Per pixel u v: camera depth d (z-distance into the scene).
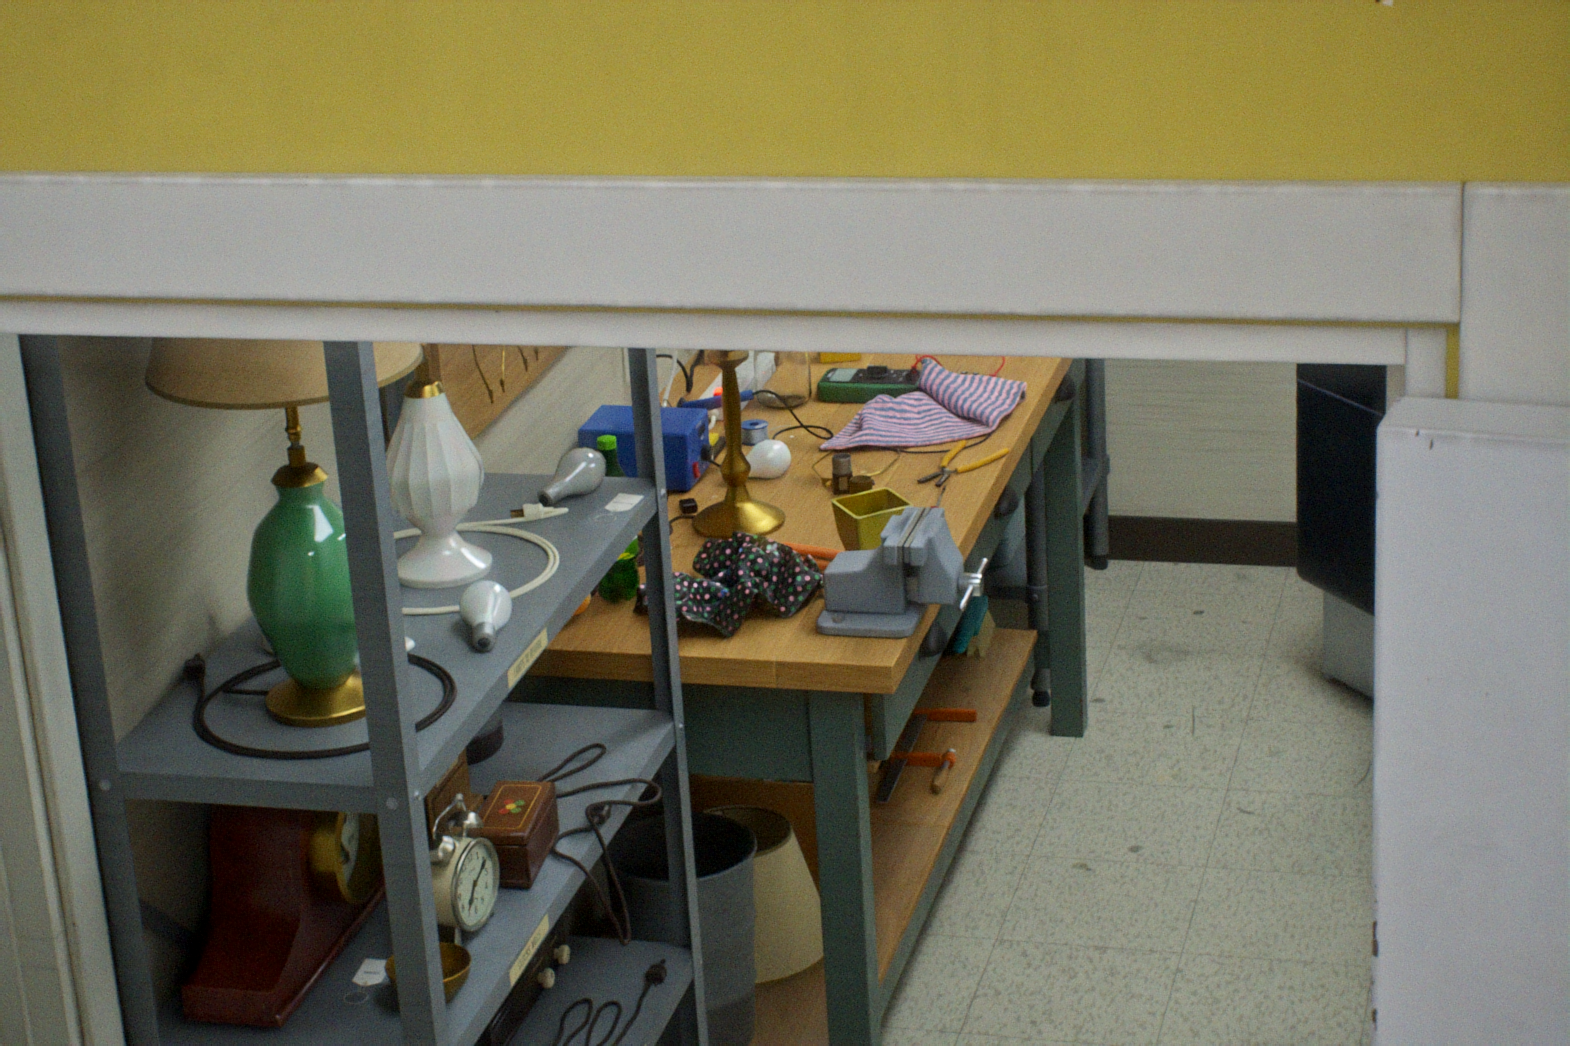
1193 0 1.353
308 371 3.028
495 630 3.401
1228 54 1.358
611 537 3.697
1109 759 5.723
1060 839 5.432
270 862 3.328
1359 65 1.344
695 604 4.099
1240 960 4.994
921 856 4.928
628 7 1.422
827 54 1.405
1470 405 1.341
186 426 3.382
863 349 1.452
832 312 1.449
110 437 3.211
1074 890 5.252
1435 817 1.377
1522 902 1.375
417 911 3.122
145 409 3.286
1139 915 5.155
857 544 4.211
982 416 4.751
